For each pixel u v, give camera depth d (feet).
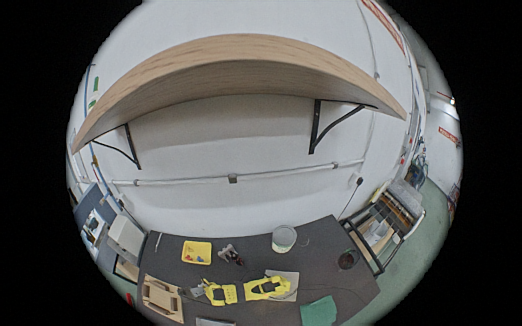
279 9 0.433
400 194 1.809
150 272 0.554
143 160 0.856
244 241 1.692
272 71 0.232
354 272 0.822
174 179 1.060
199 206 1.307
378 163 1.865
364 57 0.744
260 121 0.993
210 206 1.338
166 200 1.164
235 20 0.473
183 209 1.287
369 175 1.946
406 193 1.721
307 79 0.279
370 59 0.750
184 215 1.346
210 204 1.322
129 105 0.177
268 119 0.998
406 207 1.253
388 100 0.249
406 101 1.256
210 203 1.314
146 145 0.805
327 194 1.742
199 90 0.396
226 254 1.422
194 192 1.192
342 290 0.610
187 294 0.292
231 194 1.305
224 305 0.329
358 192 2.137
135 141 0.735
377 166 1.909
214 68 0.176
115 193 0.847
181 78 0.181
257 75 0.272
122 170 0.783
